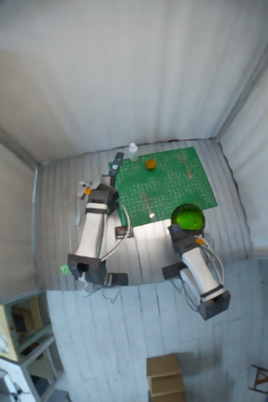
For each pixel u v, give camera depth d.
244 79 0.509
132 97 0.621
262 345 1.181
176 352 1.285
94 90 0.545
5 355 0.677
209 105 0.700
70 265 0.373
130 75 0.504
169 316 1.430
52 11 0.195
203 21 0.275
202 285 0.409
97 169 0.953
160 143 0.994
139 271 0.781
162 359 1.213
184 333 1.357
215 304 0.399
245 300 1.415
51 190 0.926
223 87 0.572
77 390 1.091
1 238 0.582
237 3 0.174
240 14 0.212
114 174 0.914
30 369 1.012
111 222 0.858
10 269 0.592
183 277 0.616
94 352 1.306
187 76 0.527
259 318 1.319
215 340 1.297
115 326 1.412
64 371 1.183
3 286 0.513
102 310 1.469
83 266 0.423
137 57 0.428
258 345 1.192
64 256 0.822
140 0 0.214
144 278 0.770
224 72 0.486
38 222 0.869
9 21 0.167
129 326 1.410
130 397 1.070
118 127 0.816
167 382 0.867
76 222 0.848
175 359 1.170
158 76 0.517
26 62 0.333
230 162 0.916
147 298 1.500
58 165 0.976
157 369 1.056
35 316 1.260
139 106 0.685
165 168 0.937
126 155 0.974
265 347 1.161
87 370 1.216
